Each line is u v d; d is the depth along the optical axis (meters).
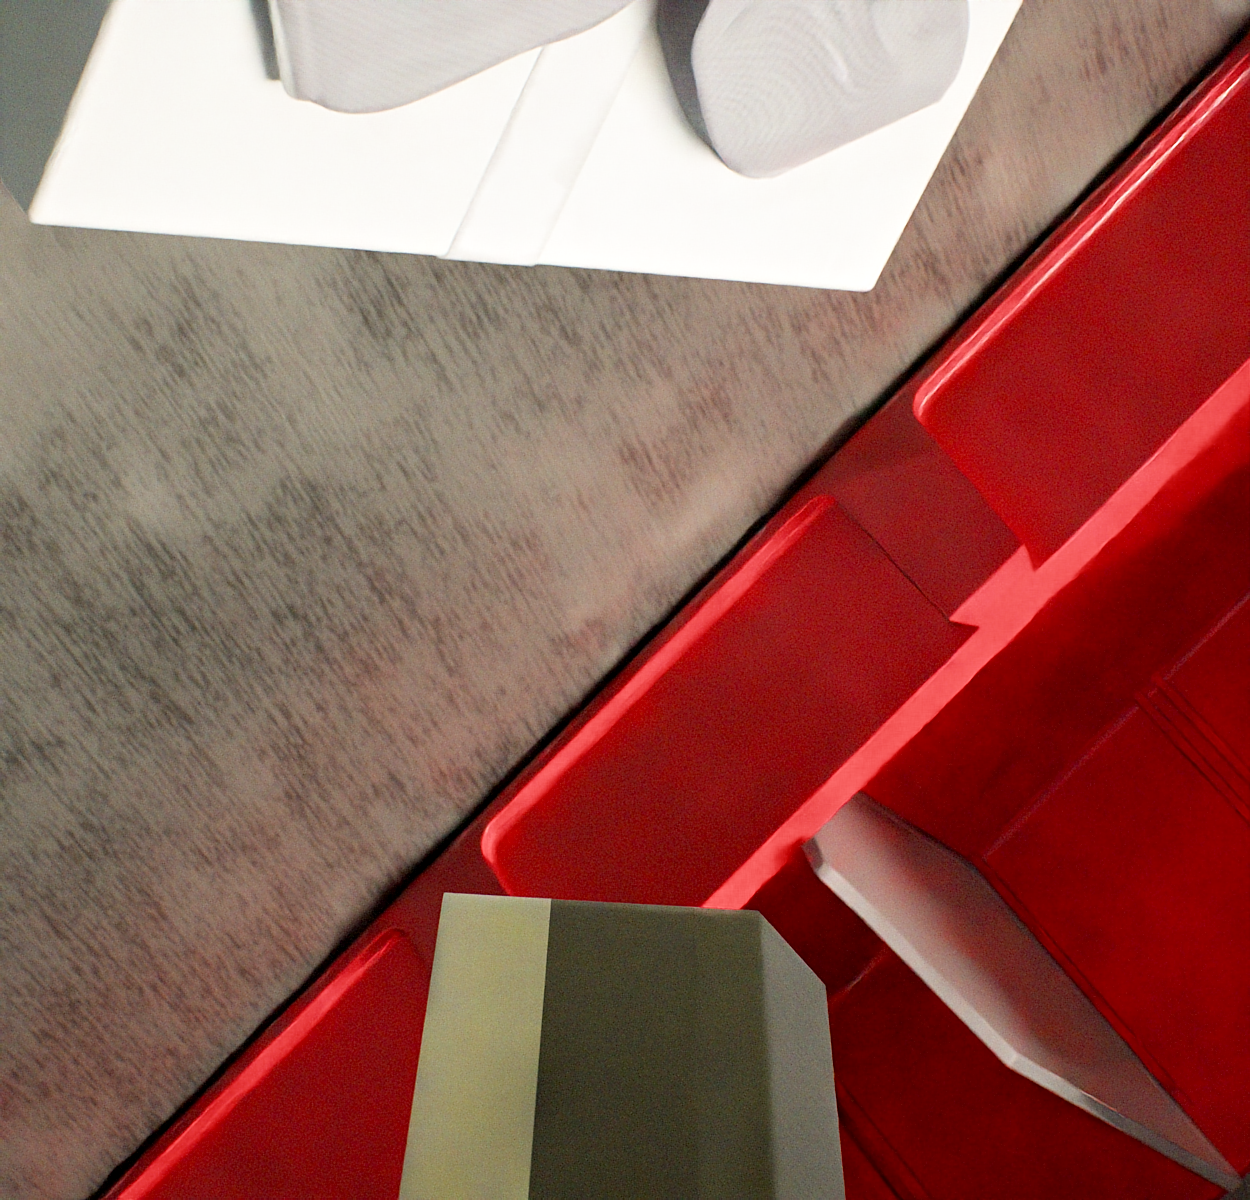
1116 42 0.384
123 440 0.346
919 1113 0.464
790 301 0.384
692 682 0.405
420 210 0.292
